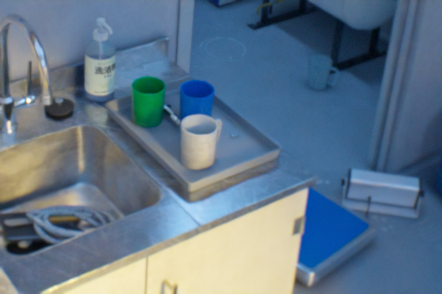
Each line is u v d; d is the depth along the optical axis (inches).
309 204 124.34
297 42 168.16
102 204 86.51
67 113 86.53
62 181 87.52
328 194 130.54
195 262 77.16
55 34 88.23
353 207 127.90
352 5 149.12
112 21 91.50
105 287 72.04
